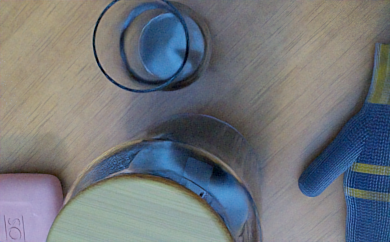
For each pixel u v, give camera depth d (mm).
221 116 324
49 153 347
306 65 310
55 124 343
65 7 329
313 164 304
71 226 189
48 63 337
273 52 312
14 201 325
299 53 310
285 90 315
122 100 332
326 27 305
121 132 336
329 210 322
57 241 191
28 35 336
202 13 315
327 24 305
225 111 323
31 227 327
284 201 326
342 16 302
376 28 300
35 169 350
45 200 325
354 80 307
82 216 188
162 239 184
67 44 332
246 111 321
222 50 317
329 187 320
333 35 305
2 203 327
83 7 327
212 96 323
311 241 327
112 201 185
